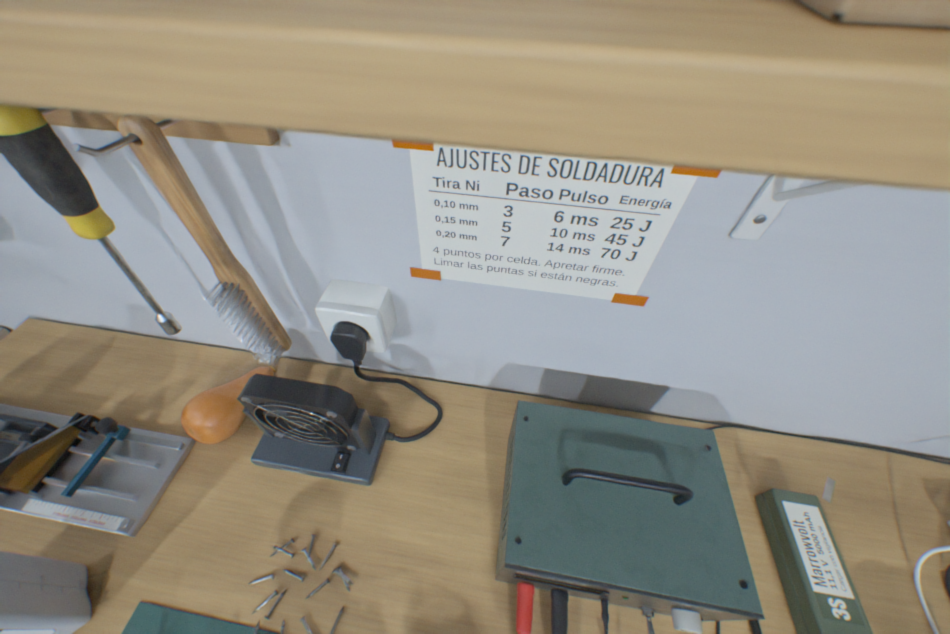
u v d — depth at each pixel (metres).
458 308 0.423
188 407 0.446
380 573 0.396
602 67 0.058
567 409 0.397
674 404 0.500
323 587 0.388
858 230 0.279
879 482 0.462
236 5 0.070
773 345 0.385
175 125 0.289
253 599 0.381
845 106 0.057
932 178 0.062
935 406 0.415
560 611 0.344
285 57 0.064
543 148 0.069
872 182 0.064
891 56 0.055
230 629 0.365
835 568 0.374
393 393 0.532
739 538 0.322
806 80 0.055
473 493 0.448
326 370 0.555
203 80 0.070
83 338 0.587
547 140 0.068
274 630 0.366
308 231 0.372
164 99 0.074
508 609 0.379
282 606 0.378
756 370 0.419
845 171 0.063
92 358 0.563
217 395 0.460
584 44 0.058
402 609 0.377
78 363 0.558
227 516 0.429
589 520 0.329
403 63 0.062
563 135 0.067
